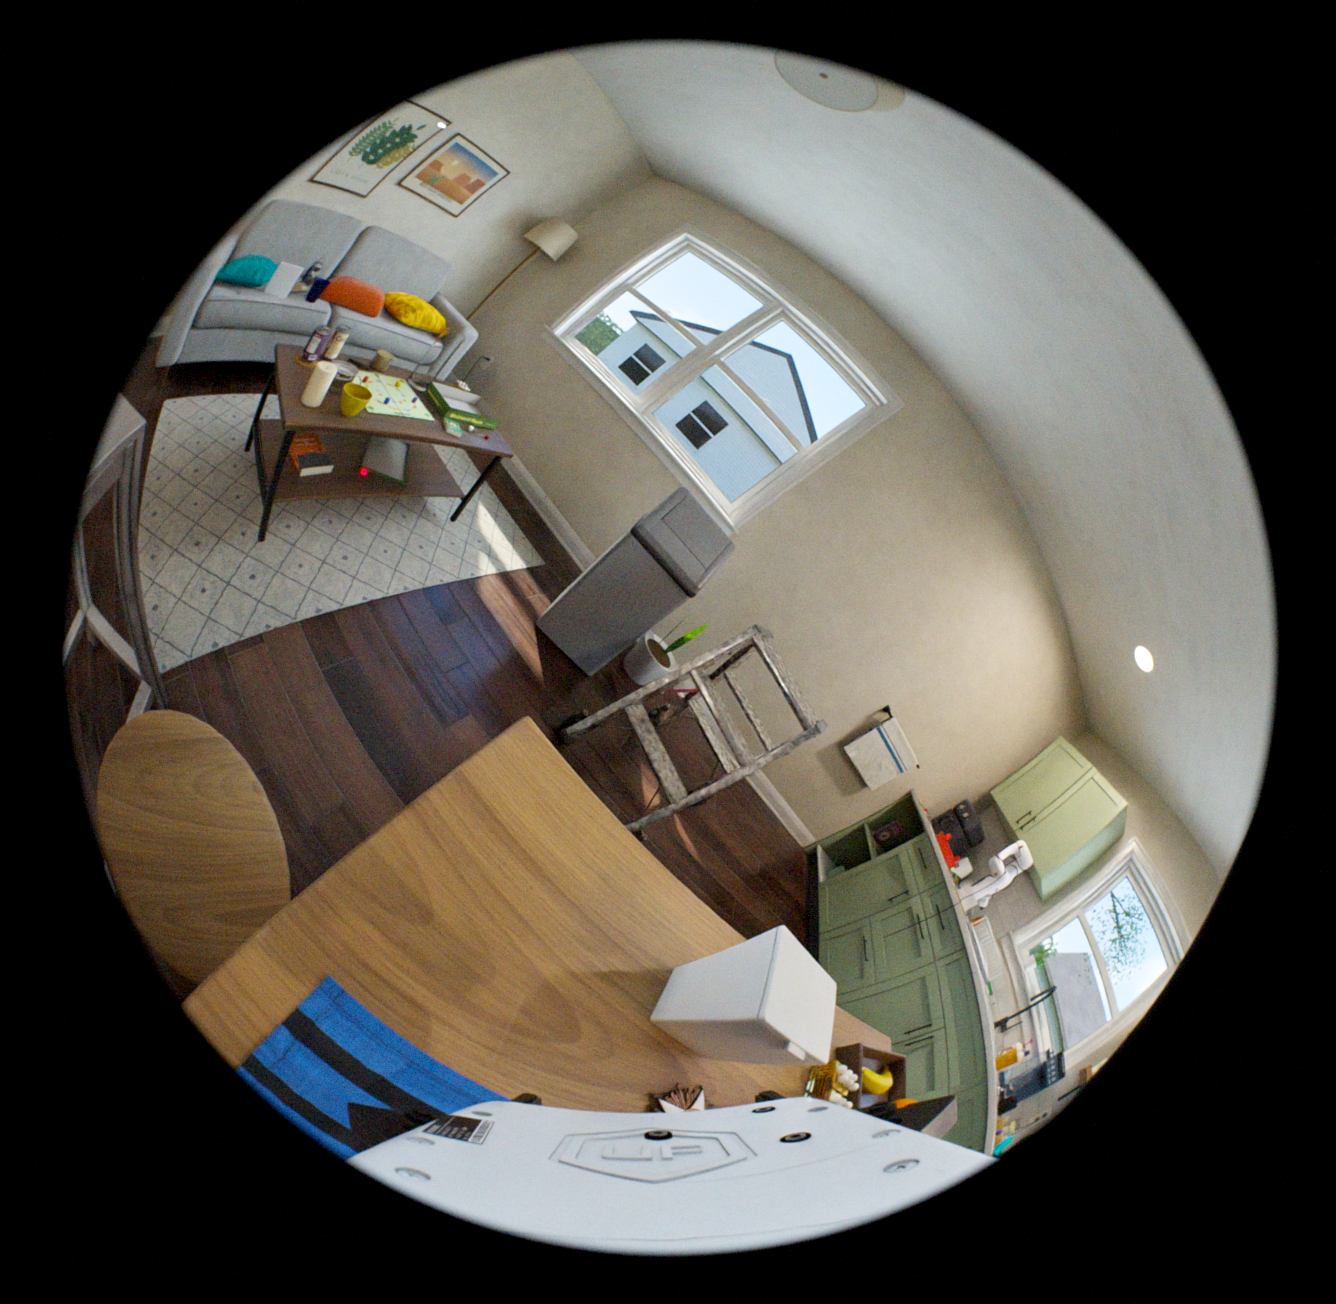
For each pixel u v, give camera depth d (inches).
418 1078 2.32
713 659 50.85
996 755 74.85
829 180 23.83
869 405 66.52
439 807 7.19
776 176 30.00
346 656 31.51
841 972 52.07
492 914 6.47
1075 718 64.44
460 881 6.44
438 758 35.44
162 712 4.95
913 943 47.04
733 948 8.24
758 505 75.87
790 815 94.37
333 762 24.90
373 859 5.17
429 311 47.33
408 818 6.39
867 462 67.38
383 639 36.92
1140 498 20.24
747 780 93.84
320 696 26.76
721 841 68.35
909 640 75.13
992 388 41.95
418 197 23.72
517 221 49.39
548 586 73.68
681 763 74.65
